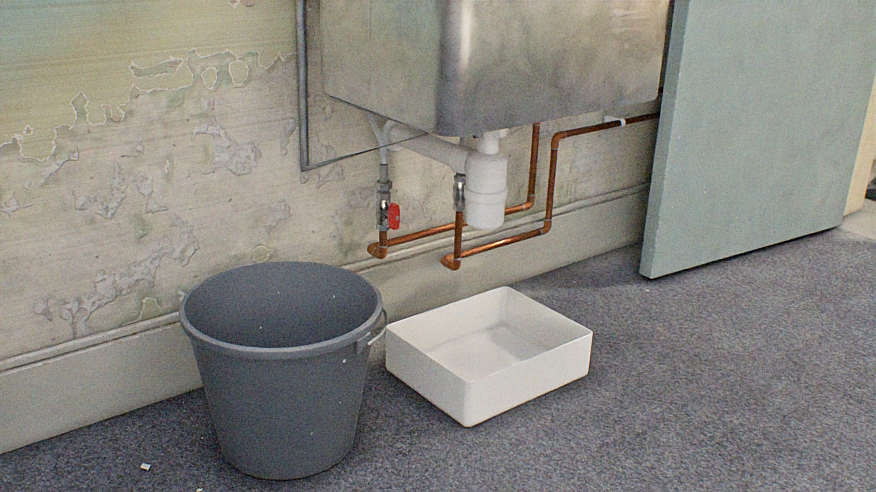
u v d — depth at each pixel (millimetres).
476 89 1152
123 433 1399
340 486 1295
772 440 1437
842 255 2178
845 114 2173
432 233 1711
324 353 1191
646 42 1340
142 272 1408
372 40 1233
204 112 1385
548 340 1678
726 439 1436
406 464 1349
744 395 1562
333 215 1611
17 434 1344
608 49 1290
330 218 1609
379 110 1258
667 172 1885
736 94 1920
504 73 1175
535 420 1470
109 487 1276
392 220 1534
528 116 1230
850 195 2425
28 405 1340
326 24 1320
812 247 2220
